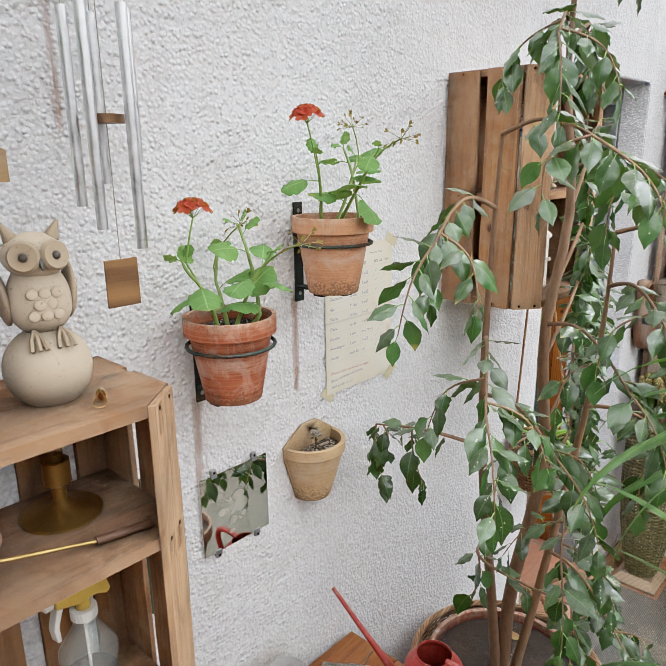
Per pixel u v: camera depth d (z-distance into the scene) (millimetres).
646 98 2362
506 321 1818
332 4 1114
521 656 1466
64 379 692
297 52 1076
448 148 1430
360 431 1393
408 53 1288
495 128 1345
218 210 1011
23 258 653
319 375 1261
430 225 1455
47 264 668
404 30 1268
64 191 826
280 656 1325
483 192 1393
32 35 766
